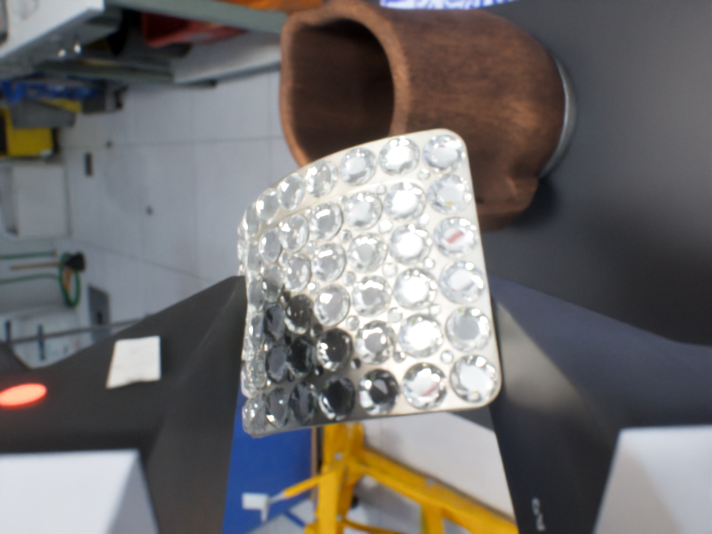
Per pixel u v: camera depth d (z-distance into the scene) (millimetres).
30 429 56
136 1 1192
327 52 379
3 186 4120
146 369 67
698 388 60
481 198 385
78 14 1154
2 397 61
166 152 2906
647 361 67
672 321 385
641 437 51
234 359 97
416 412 89
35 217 3952
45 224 3998
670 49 369
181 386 64
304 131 378
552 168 430
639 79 385
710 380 62
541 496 73
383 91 429
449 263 94
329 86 390
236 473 1804
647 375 64
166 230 2997
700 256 369
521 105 356
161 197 3000
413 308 93
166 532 57
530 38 377
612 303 413
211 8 1299
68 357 72
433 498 1590
